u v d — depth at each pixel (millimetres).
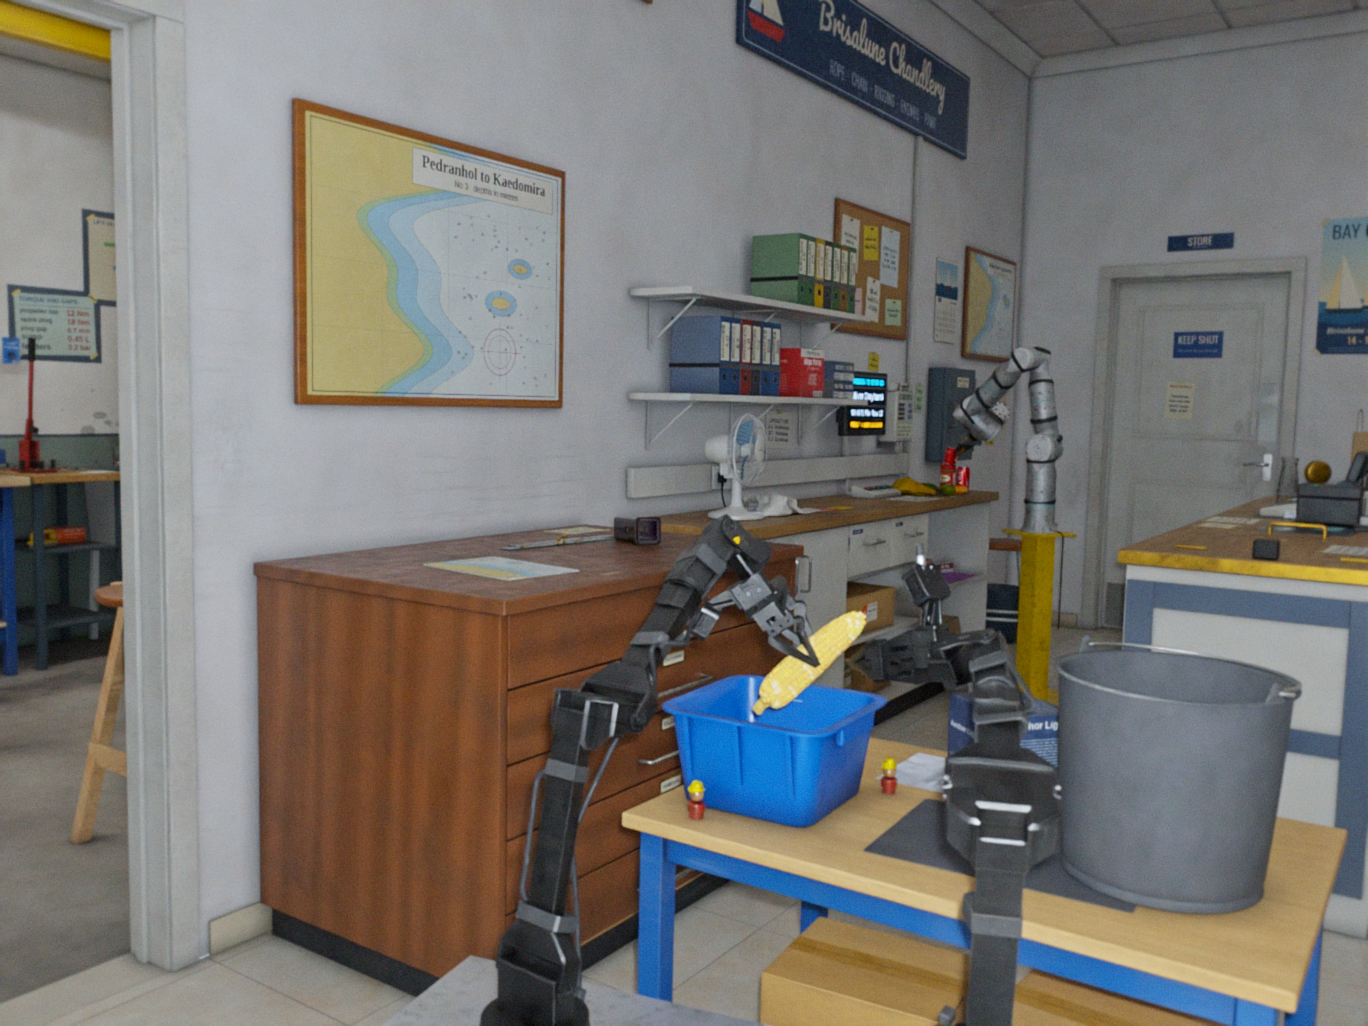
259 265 2654
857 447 5305
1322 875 1535
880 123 5274
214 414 2585
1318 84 6064
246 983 2538
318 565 2650
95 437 6090
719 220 4226
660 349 3976
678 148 3984
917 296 5751
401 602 2414
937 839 1632
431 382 3085
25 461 5490
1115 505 6879
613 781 2601
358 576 2499
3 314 5670
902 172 5506
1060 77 6803
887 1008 1720
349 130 2809
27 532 5835
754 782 1685
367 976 2580
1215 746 1371
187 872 2591
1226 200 6344
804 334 4800
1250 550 3161
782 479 4684
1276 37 6140
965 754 1088
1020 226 6944
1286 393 6224
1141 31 6272
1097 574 6873
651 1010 1484
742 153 4325
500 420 3346
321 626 2566
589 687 1419
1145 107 6549
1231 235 6336
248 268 2631
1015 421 7079
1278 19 6038
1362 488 3895
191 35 2479
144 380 2494
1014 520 7120
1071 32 6313
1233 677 1579
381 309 2928
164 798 2549
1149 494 6767
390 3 2914
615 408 3790
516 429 3405
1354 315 6032
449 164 3086
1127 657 1642
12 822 3455
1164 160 6510
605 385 3739
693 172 4068
